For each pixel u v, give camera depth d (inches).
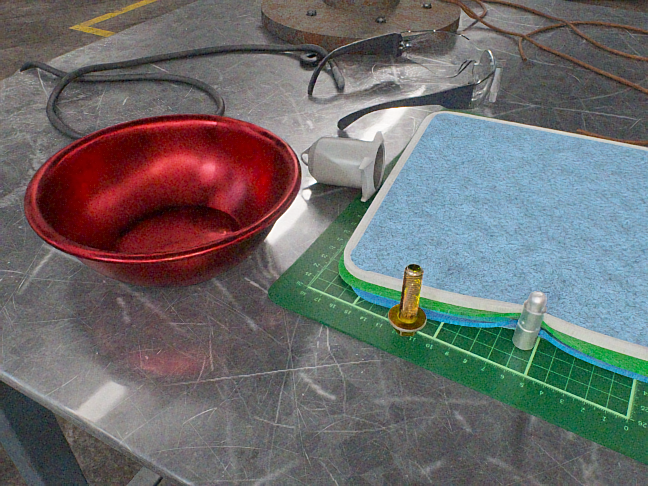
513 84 23.06
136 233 14.99
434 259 13.73
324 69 24.07
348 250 13.98
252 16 29.58
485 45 26.56
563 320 12.08
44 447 25.73
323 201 16.39
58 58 24.84
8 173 17.42
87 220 14.48
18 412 23.70
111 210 15.19
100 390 11.19
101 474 45.49
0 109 20.88
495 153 17.76
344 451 10.22
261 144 15.16
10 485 44.64
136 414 10.78
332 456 10.14
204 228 15.18
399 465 10.02
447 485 9.73
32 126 19.84
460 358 11.81
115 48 25.82
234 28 28.08
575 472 9.93
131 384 11.32
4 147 18.68
